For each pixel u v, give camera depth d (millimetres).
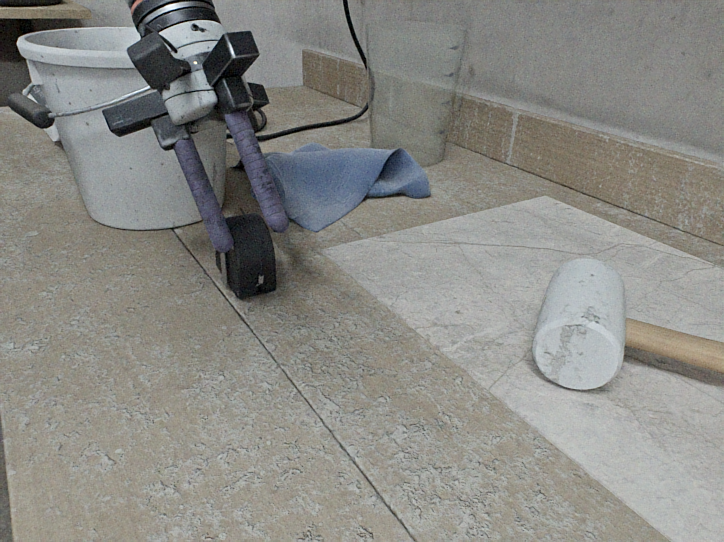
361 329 465
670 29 660
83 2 1813
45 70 536
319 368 419
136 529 298
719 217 622
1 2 1382
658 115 693
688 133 669
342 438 358
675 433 369
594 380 388
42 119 529
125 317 470
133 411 374
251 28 1640
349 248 592
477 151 912
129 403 381
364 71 1132
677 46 658
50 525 300
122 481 325
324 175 713
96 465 335
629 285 540
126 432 358
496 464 344
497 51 882
